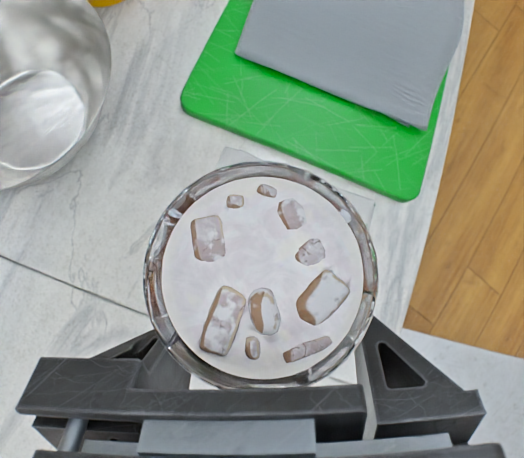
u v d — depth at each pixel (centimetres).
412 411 10.4
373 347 12.4
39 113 32.9
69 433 8.7
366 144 35.9
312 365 12.6
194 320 13.2
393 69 34.9
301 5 33.4
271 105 35.1
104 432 9.4
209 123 34.9
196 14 36.9
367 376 11.7
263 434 8.2
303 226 13.2
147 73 35.1
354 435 9.0
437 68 34.9
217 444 8.1
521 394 55.9
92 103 32.1
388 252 35.8
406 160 36.3
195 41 36.4
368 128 36.3
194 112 34.0
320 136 35.4
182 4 36.9
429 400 10.6
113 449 8.7
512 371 56.3
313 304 12.7
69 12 28.6
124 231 32.6
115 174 33.2
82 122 33.3
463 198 140.0
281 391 8.8
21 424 28.7
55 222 31.8
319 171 36.1
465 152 143.5
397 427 10.4
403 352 12.1
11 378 29.2
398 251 36.0
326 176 36.1
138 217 32.9
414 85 35.0
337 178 36.2
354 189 36.3
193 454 8.0
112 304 31.5
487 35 156.2
